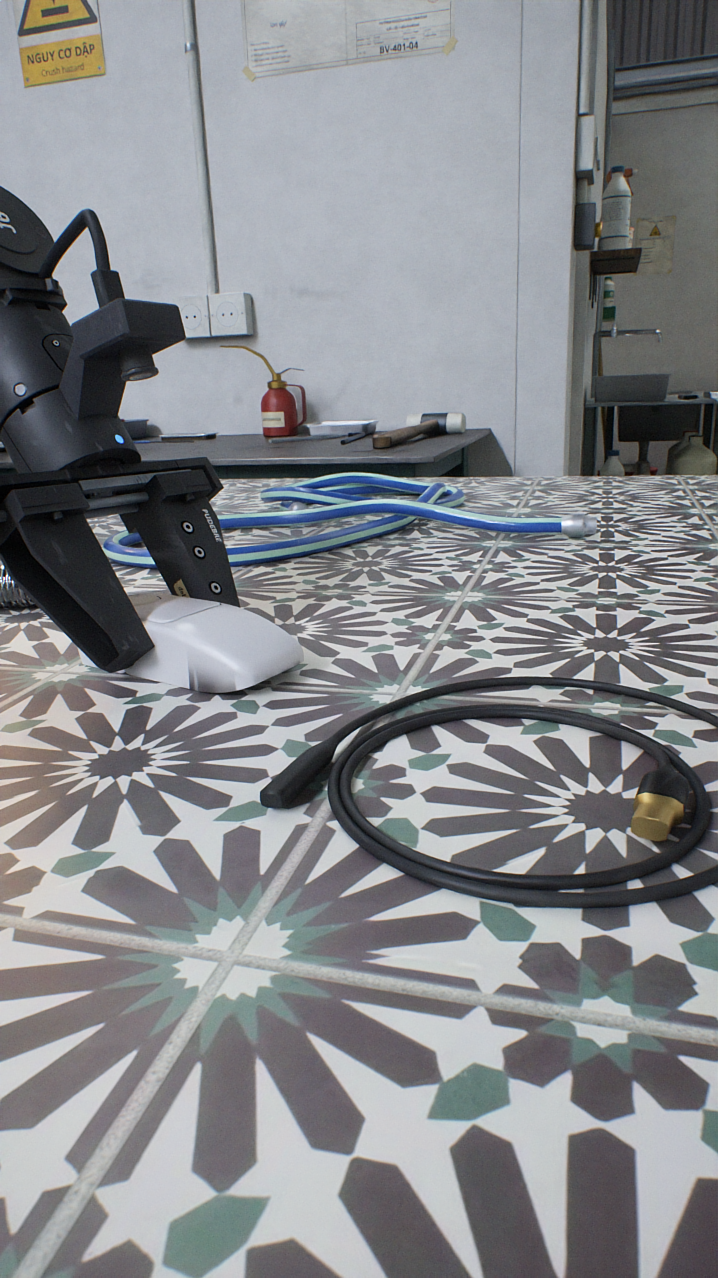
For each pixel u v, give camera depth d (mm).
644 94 4435
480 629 444
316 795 273
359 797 271
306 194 1661
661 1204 135
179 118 1684
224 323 1751
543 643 417
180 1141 150
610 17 4526
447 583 546
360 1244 131
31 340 390
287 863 235
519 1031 172
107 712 351
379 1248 130
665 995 180
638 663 383
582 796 265
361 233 1655
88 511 406
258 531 768
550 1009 177
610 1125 149
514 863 231
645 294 4764
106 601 370
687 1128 148
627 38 4534
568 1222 133
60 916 216
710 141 4456
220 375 1826
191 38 1616
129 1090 161
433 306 1659
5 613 517
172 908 217
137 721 340
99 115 1727
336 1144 148
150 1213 137
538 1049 167
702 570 552
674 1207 134
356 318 1708
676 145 4504
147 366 369
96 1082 163
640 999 179
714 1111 151
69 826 260
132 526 437
